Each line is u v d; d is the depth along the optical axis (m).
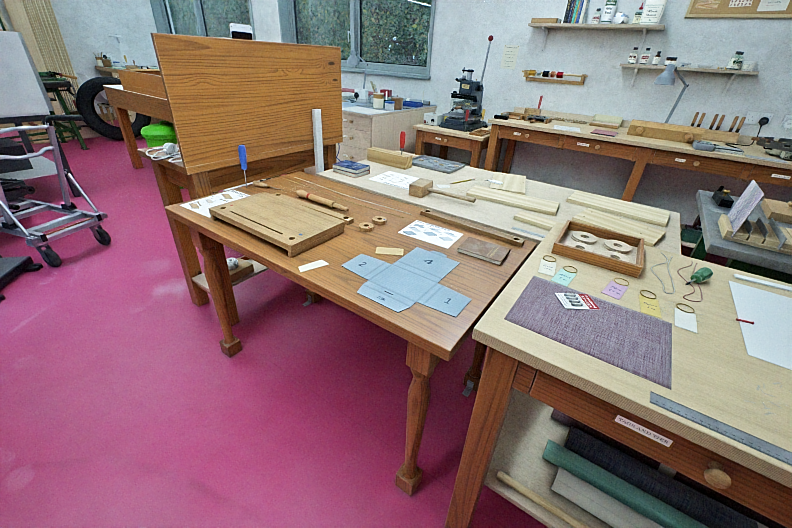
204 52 1.340
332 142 2.036
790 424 0.559
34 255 2.400
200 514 1.140
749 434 0.538
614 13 2.808
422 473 1.291
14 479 1.198
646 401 0.582
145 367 1.636
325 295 0.975
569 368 0.636
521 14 3.214
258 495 1.198
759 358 0.685
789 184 2.199
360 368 1.703
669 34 2.719
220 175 1.585
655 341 0.712
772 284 0.924
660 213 1.562
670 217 1.577
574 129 2.828
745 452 0.516
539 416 1.250
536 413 1.260
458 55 3.663
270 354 1.748
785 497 0.540
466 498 1.015
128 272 2.289
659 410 0.568
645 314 0.789
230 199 1.470
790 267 0.984
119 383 1.553
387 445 1.376
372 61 4.416
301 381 1.617
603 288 0.873
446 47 3.701
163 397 1.505
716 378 0.635
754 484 0.558
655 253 1.056
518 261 1.151
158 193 3.487
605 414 0.661
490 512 1.192
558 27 3.031
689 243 2.687
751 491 0.565
